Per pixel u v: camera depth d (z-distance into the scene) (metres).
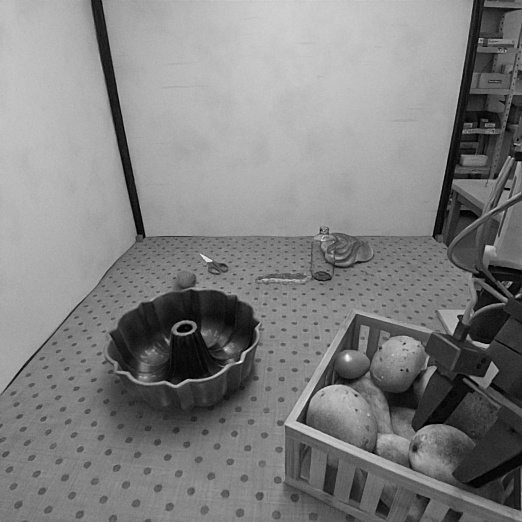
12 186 0.625
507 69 2.998
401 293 0.829
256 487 0.444
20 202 0.646
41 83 0.687
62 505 0.423
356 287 0.861
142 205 1.130
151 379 0.609
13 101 0.614
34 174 0.680
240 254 1.040
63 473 0.462
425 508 0.360
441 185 1.027
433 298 0.806
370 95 0.928
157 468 0.470
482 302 0.634
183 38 0.893
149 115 0.995
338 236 1.011
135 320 0.651
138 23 0.882
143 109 0.988
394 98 0.924
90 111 0.872
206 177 1.068
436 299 0.801
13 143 0.623
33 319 0.680
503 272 0.599
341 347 0.524
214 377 0.489
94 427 0.530
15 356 0.633
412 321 0.735
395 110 0.938
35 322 0.686
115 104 0.962
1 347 0.599
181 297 0.698
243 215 1.121
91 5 0.852
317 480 0.413
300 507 0.420
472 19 0.810
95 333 0.736
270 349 0.678
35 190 0.685
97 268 0.921
